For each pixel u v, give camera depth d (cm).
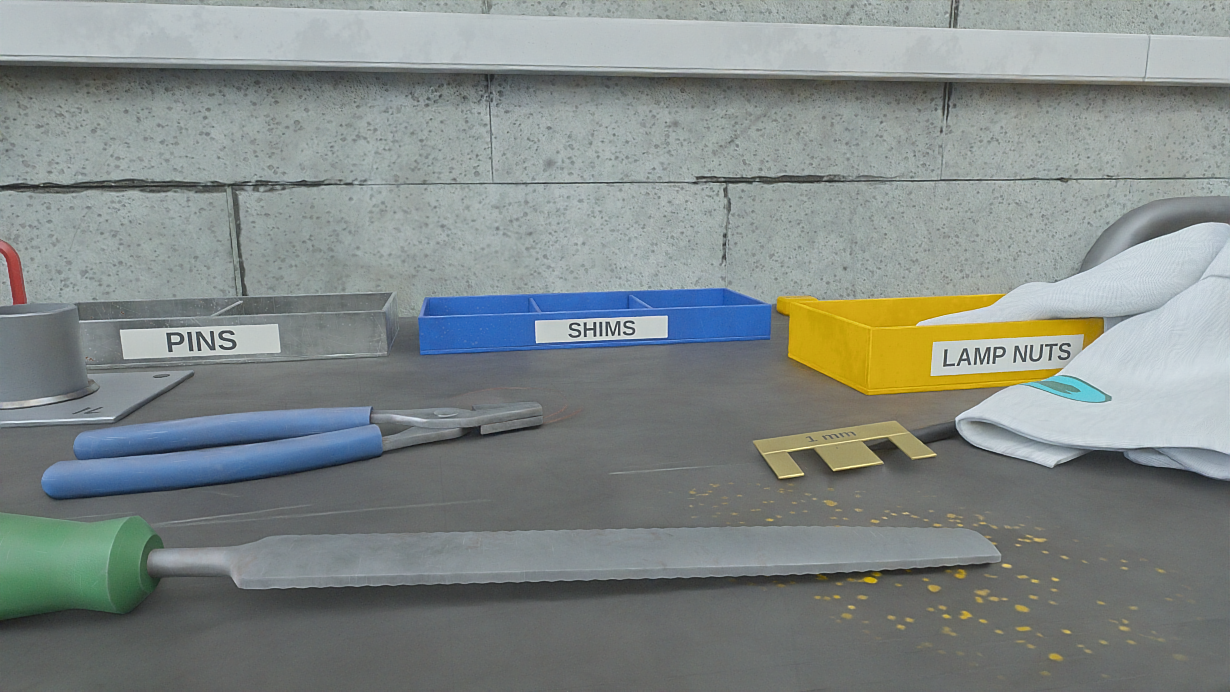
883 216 81.4
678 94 75.0
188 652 18.8
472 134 72.3
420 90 70.8
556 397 41.4
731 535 22.6
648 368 47.9
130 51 63.3
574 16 71.9
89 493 28.2
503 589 21.7
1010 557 23.3
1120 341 40.1
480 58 68.2
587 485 29.2
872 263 82.2
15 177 66.3
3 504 27.8
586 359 50.5
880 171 80.2
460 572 20.3
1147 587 21.5
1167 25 83.0
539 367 48.4
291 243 71.3
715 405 39.7
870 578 21.9
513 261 75.3
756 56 72.6
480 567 20.5
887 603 20.8
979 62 76.7
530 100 72.6
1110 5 81.3
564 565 20.8
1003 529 25.2
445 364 49.4
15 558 19.2
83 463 28.2
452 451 33.0
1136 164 85.5
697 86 75.1
